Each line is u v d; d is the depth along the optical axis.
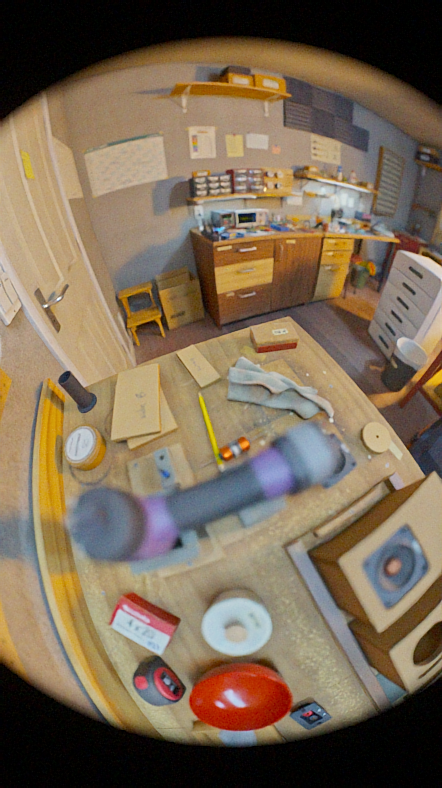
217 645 0.136
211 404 0.404
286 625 0.181
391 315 1.472
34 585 0.143
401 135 0.959
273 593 0.214
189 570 0.239
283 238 1.420
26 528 0.194
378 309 1.624
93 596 0.199
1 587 0.093
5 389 0.235
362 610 0.117
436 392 1.056
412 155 1.199
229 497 0.145
